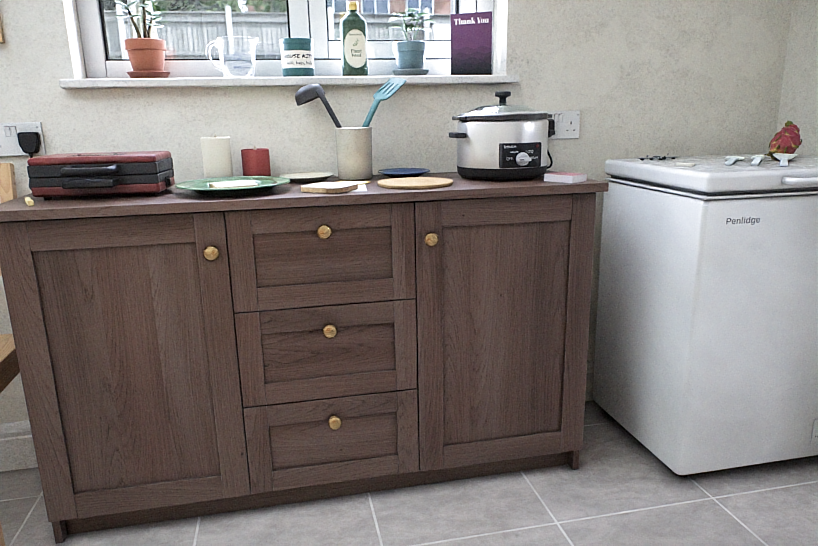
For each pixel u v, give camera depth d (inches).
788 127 72.47
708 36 78.72
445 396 64.71
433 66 77.04
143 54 65.82
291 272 58.23
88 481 59.06
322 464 63.49
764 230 61.39
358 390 62.19
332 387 61.54
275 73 73.47
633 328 73.12
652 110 79.57
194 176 70.10
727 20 78.72
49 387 55.90
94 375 56.78
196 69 71.62
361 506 65.08
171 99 67.70
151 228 54.43
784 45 81.18
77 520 61.44
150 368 57.68
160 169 58.42
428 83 71.69
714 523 61.32
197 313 57.35
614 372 78.13
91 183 54.86
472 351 64.10
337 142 67.40
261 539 60.36
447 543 59.27
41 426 56.59
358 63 71.62
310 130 71.49
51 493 58.28
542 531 60.67
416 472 68.05
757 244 61.62
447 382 64.37
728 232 60.60
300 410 61.43
